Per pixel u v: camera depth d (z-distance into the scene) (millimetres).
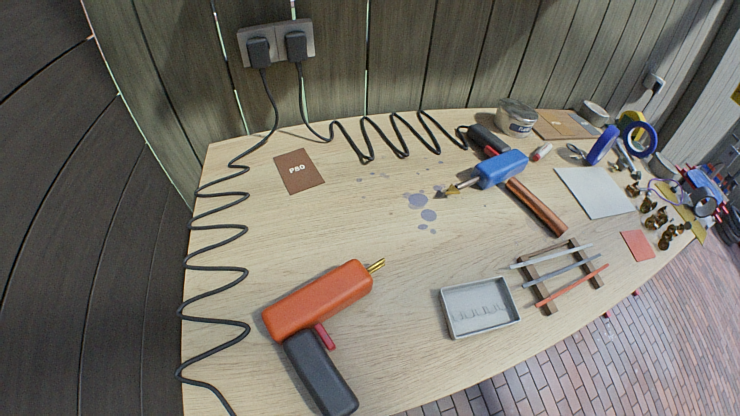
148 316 398
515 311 317
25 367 123
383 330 314
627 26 474
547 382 1008
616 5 418
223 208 416
